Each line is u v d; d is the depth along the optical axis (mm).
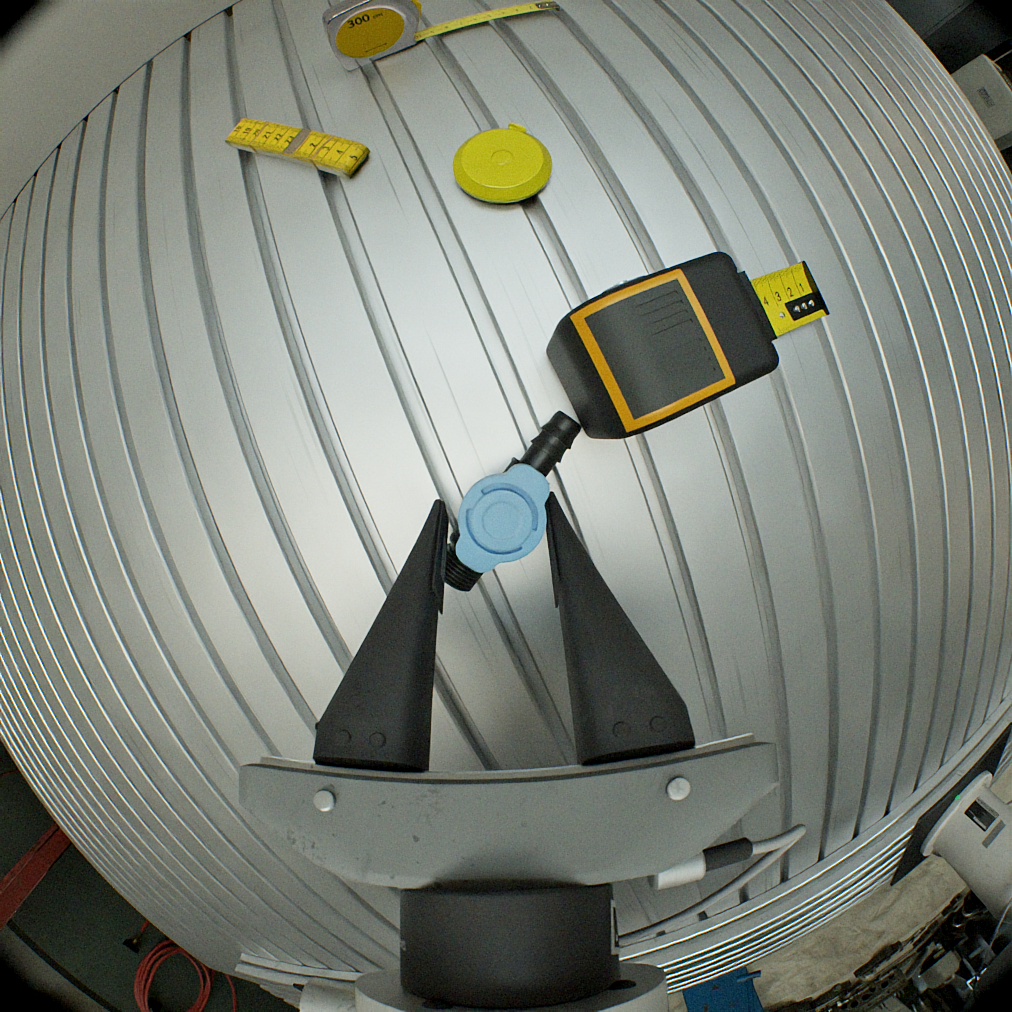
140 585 218
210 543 215
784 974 409
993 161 161
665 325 133
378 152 186
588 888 71
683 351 134
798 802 248
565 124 185
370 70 185
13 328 187
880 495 214
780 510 215
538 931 59
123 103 160
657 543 216
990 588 232
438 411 207
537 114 184
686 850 75
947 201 180
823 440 210
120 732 242
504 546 173
